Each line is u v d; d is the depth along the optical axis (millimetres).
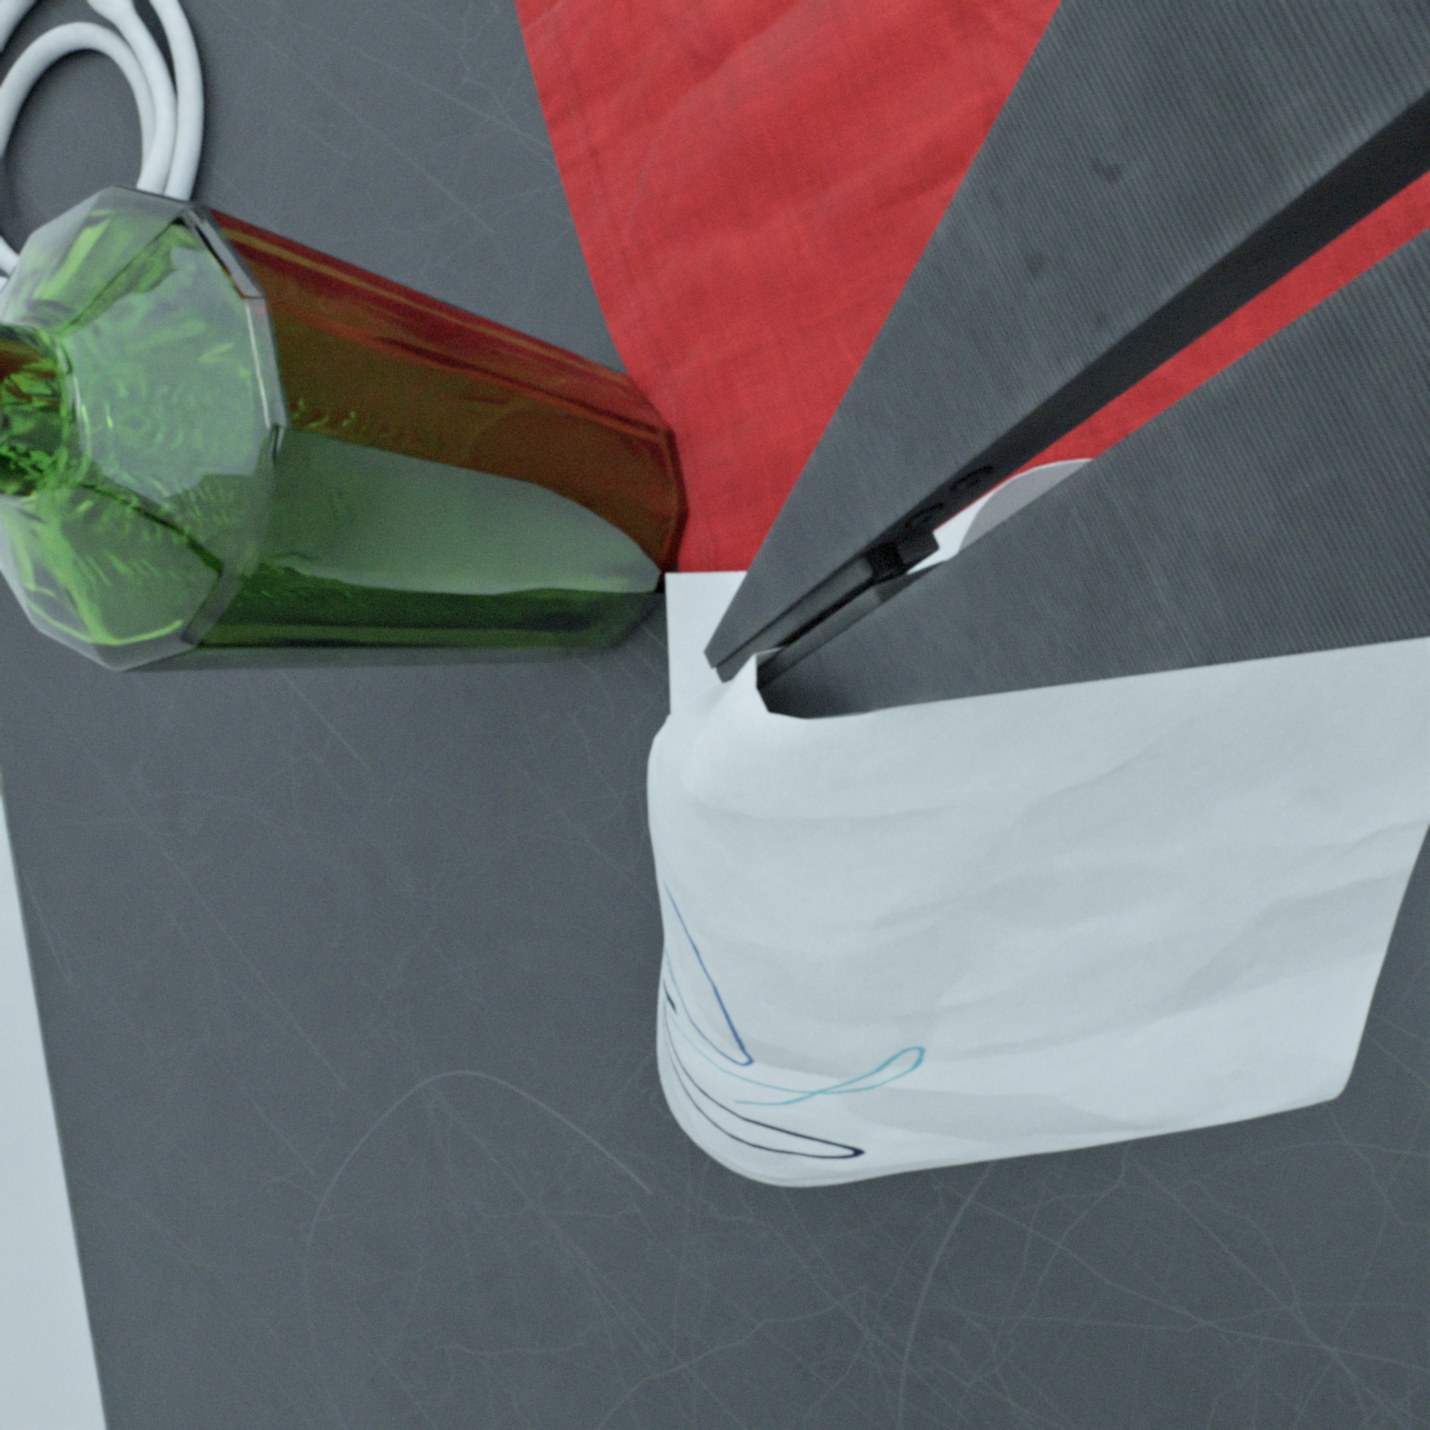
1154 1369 274
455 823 358
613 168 319
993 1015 175
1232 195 57
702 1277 328
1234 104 56
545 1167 351
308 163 369
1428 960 244
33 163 429
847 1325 309
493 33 335
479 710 352
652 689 324
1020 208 69
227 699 400
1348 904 175
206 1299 424
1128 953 170
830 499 95
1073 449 269
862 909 143
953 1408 297
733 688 111
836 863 132
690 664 315
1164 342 72
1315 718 138
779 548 104
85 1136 450
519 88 332
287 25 370
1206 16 55
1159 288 63
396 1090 376
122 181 409
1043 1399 286
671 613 314
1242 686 126
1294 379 58
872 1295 305
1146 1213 272
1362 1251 252
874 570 97
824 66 290
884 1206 302
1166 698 121
